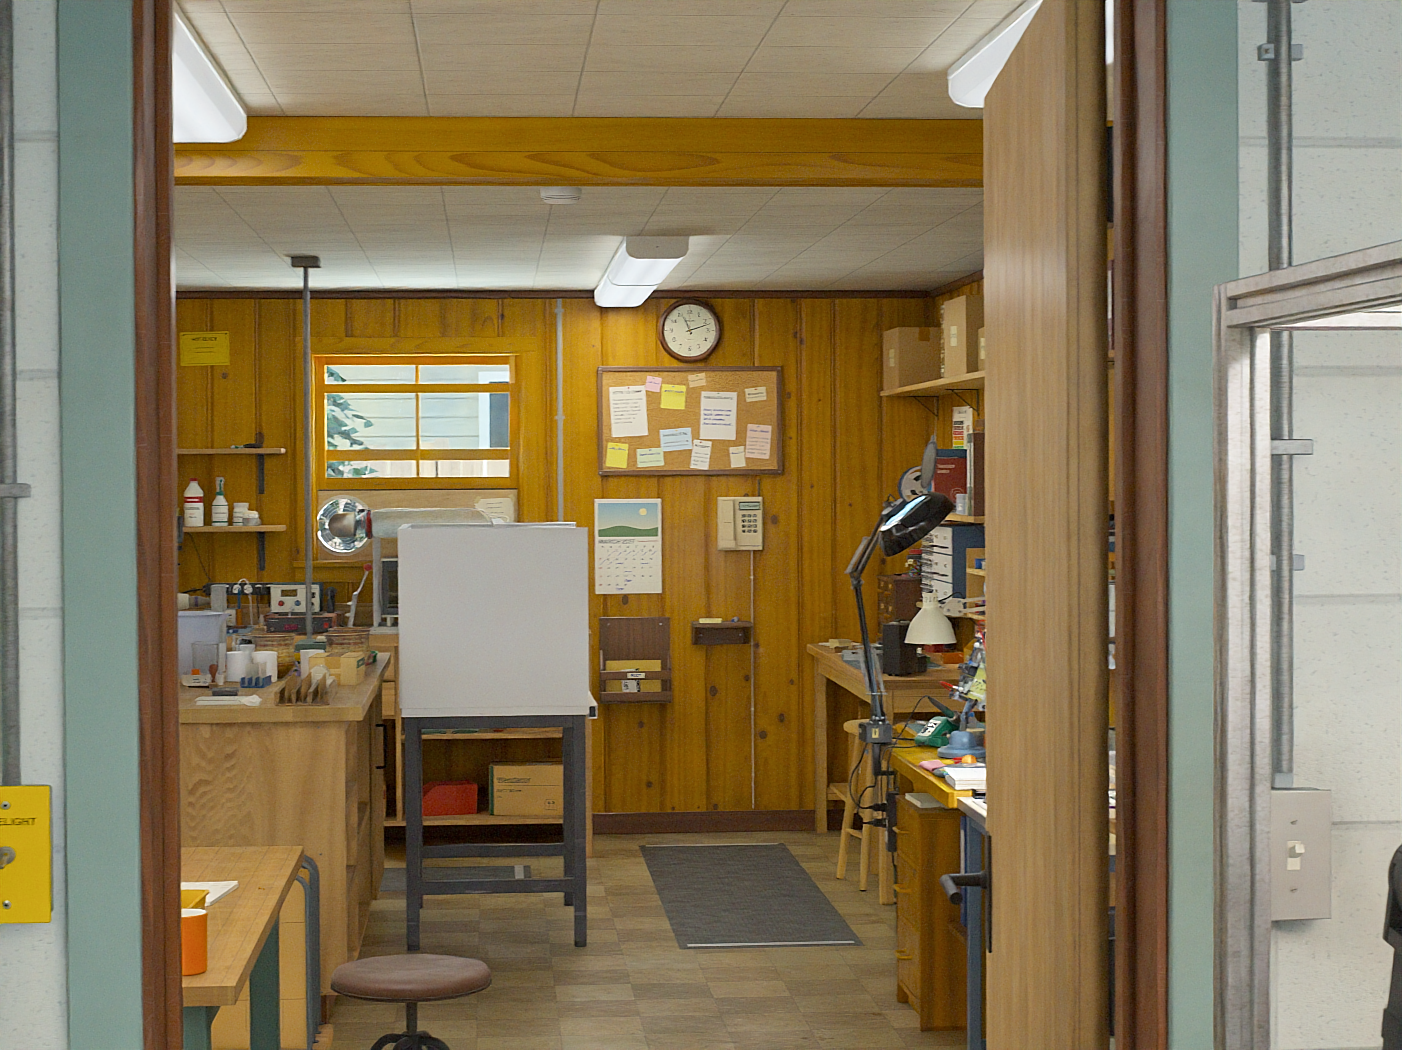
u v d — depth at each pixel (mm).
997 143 3081
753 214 7619
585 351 10801
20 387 2174
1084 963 2418
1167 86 2241
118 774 2171
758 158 5524
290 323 10700
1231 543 1643
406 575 8178
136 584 2175
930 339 10473
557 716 8248
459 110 5382
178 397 10669
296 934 6642
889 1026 7059
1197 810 2247
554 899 9193
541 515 10800
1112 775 6288
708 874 9716
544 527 9051
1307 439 2242
